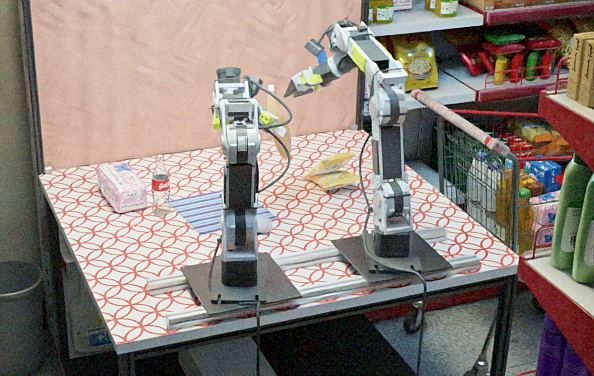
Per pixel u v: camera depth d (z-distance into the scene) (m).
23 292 3.508
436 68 3.729
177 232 2.794
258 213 2.899
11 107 3.555
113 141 3.176
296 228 2.825
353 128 3.454
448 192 3.926
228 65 3.213
